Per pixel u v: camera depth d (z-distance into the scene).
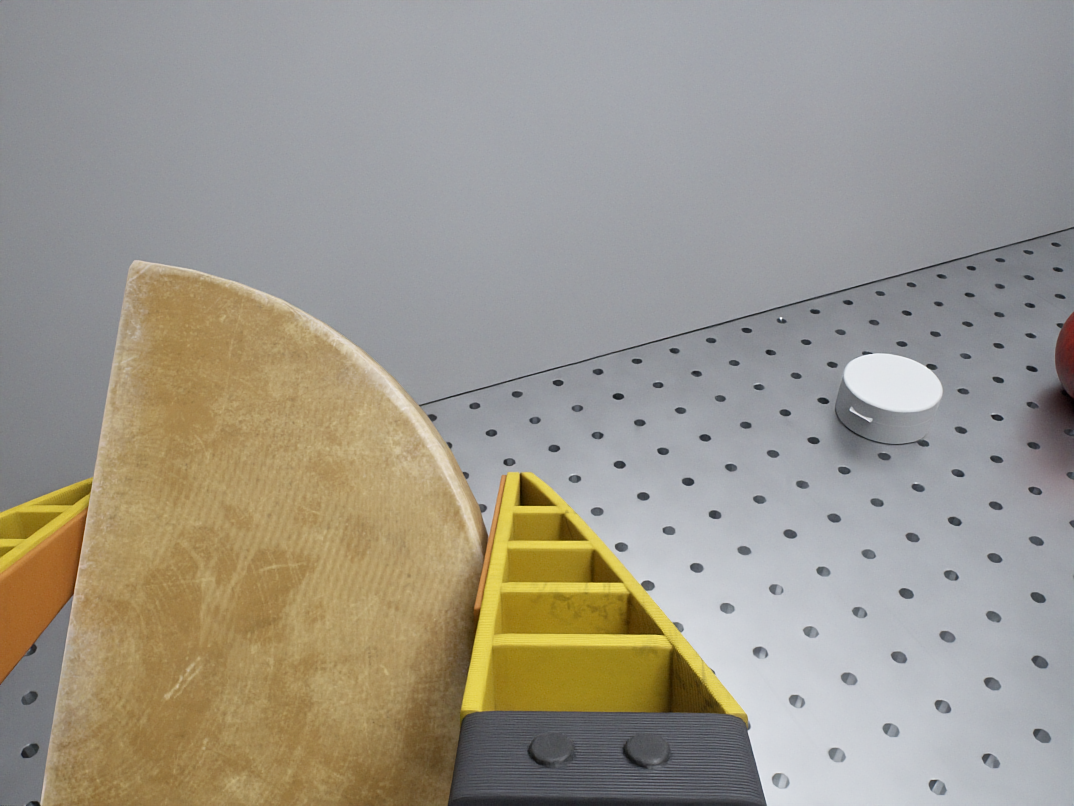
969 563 0.419
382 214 0.435
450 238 0.457
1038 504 0.447
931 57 0.515
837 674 0.374
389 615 0.148
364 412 0.156
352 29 0.381
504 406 0.510
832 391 0.517
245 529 0.150
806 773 0.341
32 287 0.389
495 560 0.133
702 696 0.102
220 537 0.149
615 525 0.439
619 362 0.541
